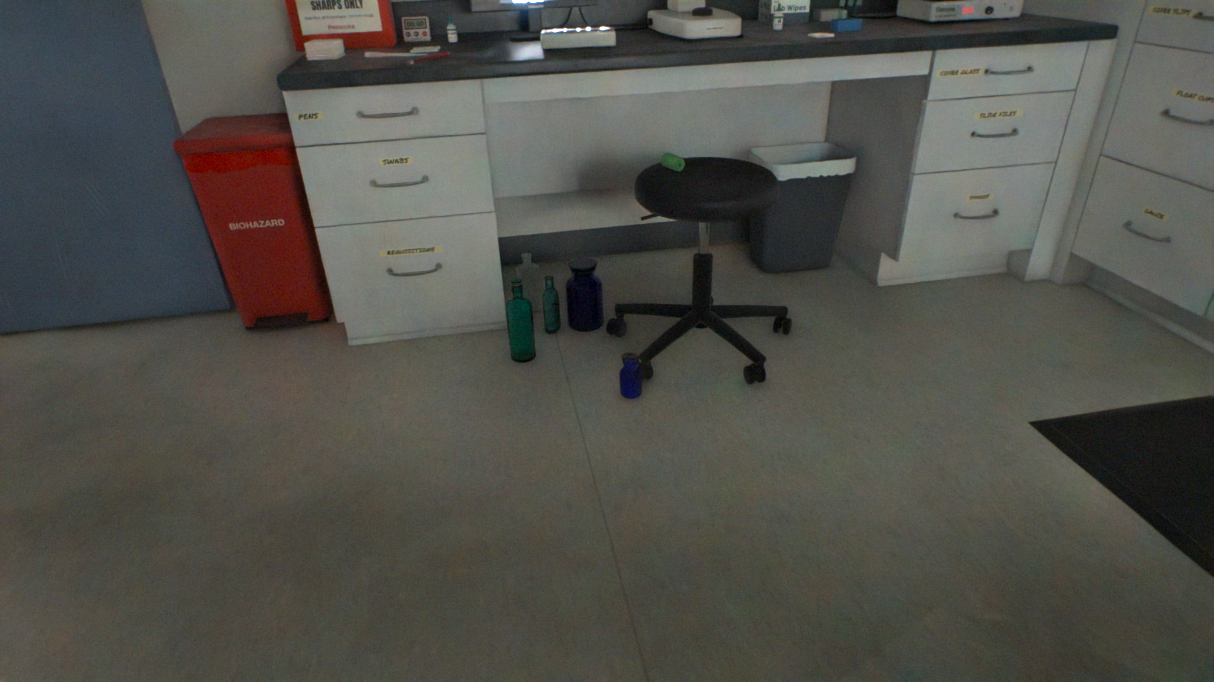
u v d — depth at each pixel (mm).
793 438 1654
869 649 1164
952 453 1589
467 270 1972
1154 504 1416
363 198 1831
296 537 1426
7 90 1920
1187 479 1477
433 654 1182
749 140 2524
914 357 1948
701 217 1665
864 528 1399
